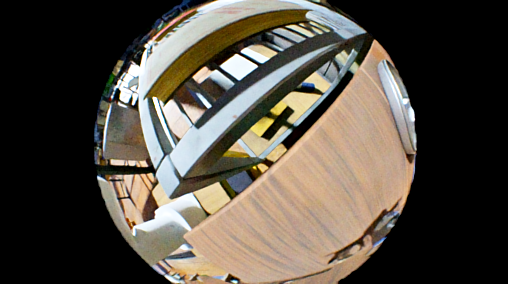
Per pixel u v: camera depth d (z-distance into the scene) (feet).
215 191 0.799
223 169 0.493
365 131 0.178
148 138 0.276
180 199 0.828
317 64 0.259
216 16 0.182
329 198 0.181
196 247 0.213
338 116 0.193
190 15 0.475
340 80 1.493
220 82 2.002
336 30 0.209
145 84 0.186
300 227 0.184
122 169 1.898
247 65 1.953
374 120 0.173
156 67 0.186
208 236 0.211
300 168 0.198
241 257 0.193
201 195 0.814
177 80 0.247
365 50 0.561
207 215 0.786
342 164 0.184
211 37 0.187
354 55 0.783
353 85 0.189
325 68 1.679
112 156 1.652
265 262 0.182
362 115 0.182
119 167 1.771
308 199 0.189
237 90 0.235
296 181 0.196
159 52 0.210
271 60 0.231
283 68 0.224
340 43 0.208
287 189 0.197
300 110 1.881
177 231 0.487
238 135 0.292
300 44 0.224
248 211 0.204
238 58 2.011
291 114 1.899
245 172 2.231
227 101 0.236
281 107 1.851
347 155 0.183
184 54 0.174
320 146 0.195
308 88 1.810
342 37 0.203
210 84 2.228
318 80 1.870
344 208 0.171
